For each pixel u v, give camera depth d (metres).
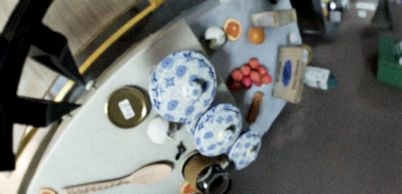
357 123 0.480
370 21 0.756
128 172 0.308
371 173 0.307
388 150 0.294
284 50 0.567
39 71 0.240
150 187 0.348
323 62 0.847
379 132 0.372
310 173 0.492
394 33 0.505
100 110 0.250
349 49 0.764
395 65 0.346
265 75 0.464
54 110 0.092
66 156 0.222
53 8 0.218
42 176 0.187
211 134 0.284
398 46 0.356
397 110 0.335
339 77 0.698
